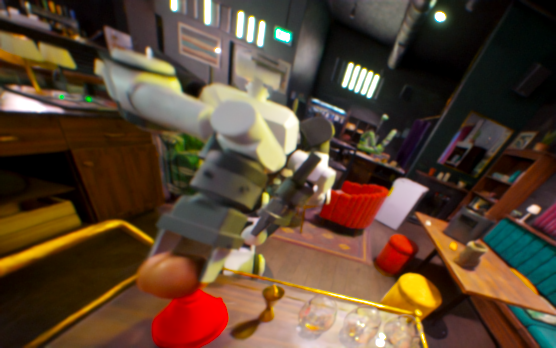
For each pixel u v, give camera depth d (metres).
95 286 1.054
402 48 3.819
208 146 0.298
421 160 3.467
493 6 2.562
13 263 0.299
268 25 3.436
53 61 0.941
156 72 0.319
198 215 0.269
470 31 3.204
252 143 0.278
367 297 1.713
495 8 2.580
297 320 0.522
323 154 0.744
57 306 0.922
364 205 2.149
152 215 1.659
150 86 0.296
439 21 3.261
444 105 5.646
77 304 0.958
